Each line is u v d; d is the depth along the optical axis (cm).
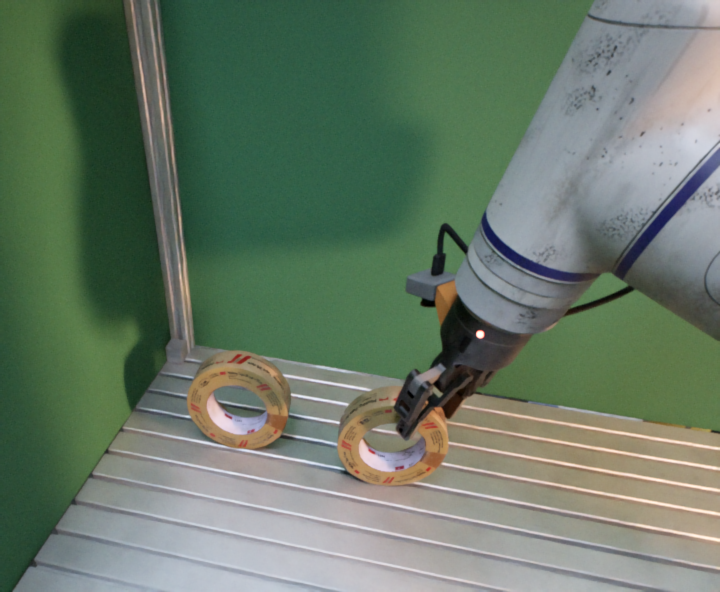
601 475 65.3
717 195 25.8
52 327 48.6
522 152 31.9
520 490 62.9
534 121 31.0
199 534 56.4
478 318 39.9
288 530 57.2
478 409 73.9
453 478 63.9
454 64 49.6
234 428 64.5
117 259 58.0
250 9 50.1
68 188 46.9
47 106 42.3
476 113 51.9
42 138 42.4
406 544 56.6
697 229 26.7
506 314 37.6
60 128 44.3
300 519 59.4
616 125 27.0
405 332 71.8
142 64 53.3
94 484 60.8
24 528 50.7
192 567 53.4
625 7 24.8
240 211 64.5
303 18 49.7
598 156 28.2
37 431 49.6
